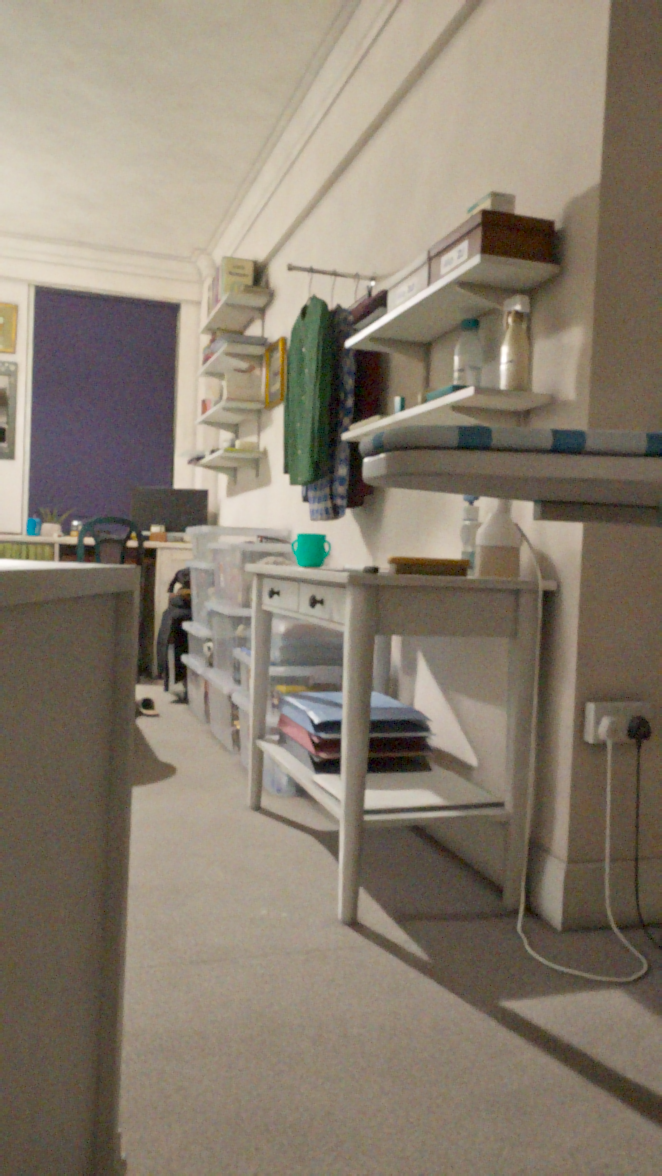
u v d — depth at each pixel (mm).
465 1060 1464
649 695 2061
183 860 2349
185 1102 1323
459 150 2656
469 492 644
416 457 536
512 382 2097
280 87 3827
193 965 1757
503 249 2069
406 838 2611
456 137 2679
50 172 4796
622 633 2034
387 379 3148
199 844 2482
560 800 2042
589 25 2037
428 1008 1627
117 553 5301
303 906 2073
